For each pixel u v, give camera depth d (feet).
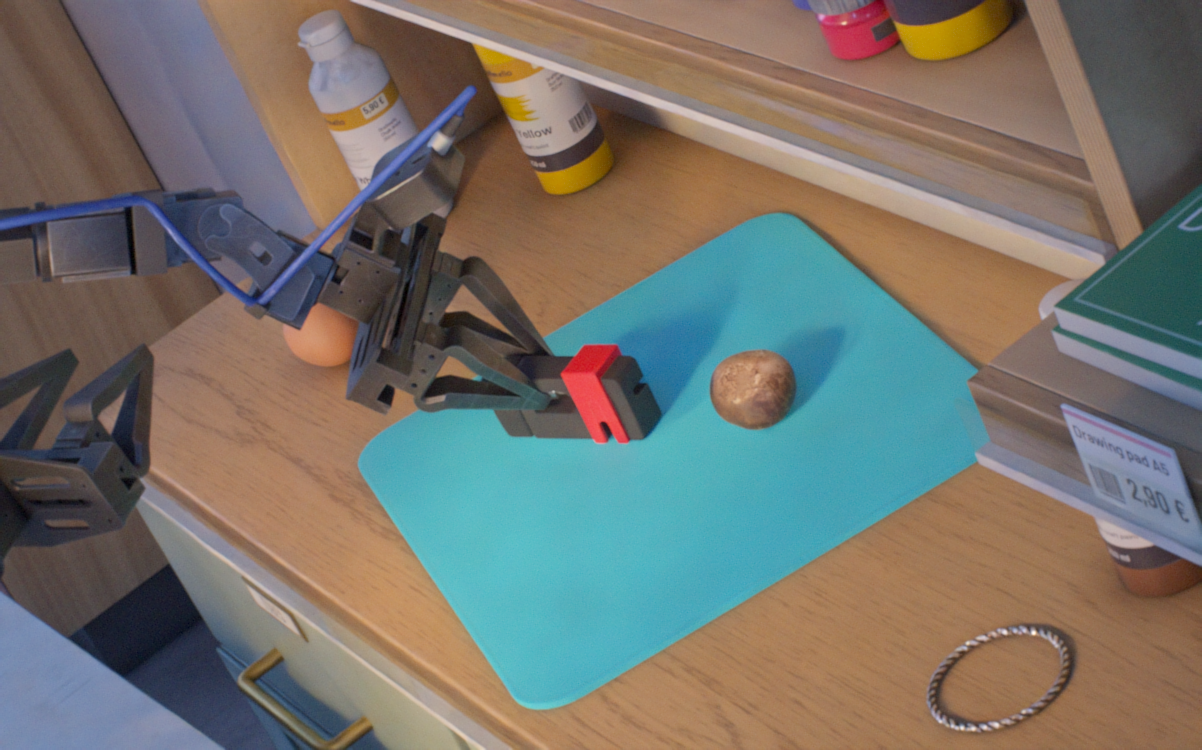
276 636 6.475
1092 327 3.732
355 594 5.728
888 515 5.256
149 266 5.551
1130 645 4.713
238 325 6.825
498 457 5.897
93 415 4.916
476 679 5.348
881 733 4.787
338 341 6.400
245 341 6.748
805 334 5.816
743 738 4.916
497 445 5.935
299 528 6.004
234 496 6.209
